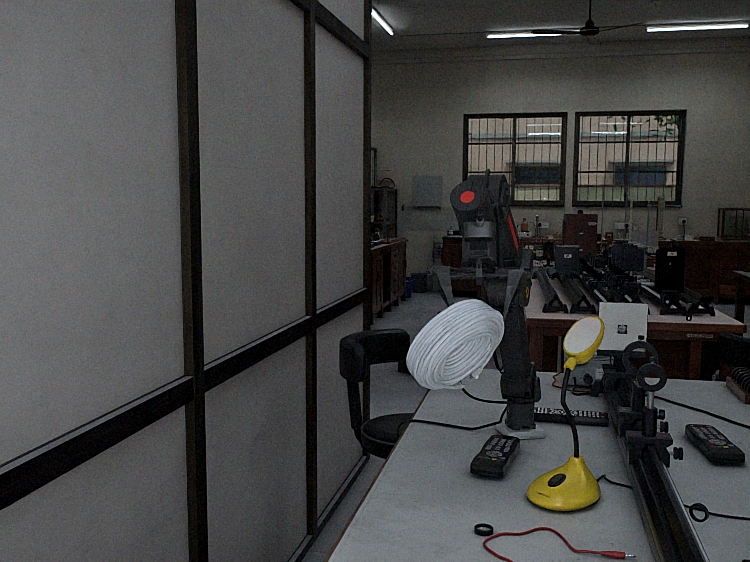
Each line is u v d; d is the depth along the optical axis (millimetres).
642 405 1479
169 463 1870
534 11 8716
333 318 3223
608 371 1827
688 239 9985
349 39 3346
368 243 3829
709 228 10344
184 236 1894
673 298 3365
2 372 1277
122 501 1662
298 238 2807
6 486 1259
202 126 1994
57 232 1411
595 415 1733
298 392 2862
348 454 3655
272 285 2550
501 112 10787
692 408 1860
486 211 1214
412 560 1078
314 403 2984
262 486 2513
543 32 7467
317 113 2994
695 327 3162
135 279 1688
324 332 3184
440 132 11011
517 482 1377
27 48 1315
